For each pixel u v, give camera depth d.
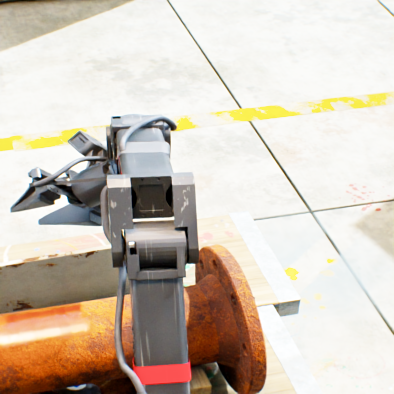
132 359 1.205
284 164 2.929
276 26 3.585
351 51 3.455
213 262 1.258
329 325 2.416
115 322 1.137
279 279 1.510
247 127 3.076
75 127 3.059
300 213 2.757
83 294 1.451
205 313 1.223
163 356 1.112
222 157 2.951
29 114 3.110
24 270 1.381
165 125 1.313
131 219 1.090
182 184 1.092
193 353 1.224
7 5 3.671
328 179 2.876
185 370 1.116
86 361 1.191
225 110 3.147
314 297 2.490
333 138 3.039
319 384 2.269
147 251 1.093
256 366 1.189
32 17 3.603
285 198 2.803
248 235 1.589
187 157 2.947
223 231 1.596
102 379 1.221
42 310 1.225
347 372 2.299
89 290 1.448
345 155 2.971
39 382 1.190
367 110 3.165
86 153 1.420
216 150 2.978
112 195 1.086
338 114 3.143
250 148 2.989
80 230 2.677
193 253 1.102
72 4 3.687
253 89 3.250
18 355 1.174
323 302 2.478
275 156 2.961
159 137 1.242
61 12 3.637
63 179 1.406
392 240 2.669
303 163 2.935
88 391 1.293
